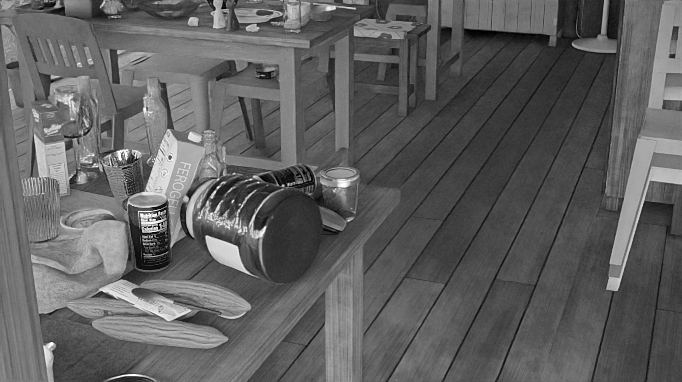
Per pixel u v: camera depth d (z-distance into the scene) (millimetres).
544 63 5955
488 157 4278
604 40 6310
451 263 3245
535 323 2853
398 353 2693
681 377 2566
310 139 4518
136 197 1520
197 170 1569
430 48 5049
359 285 1864
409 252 3328
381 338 2772
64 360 1264
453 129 4664
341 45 3754
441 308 2943
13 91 5013
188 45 3389
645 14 3381
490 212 3670
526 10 6365
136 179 1756
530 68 5832
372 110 4972
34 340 181
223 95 3855
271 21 3457
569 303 2971
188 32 3306
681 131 2960
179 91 5331
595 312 2915
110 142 4018
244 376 1268
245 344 1312
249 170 1959
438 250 3344
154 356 1282
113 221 1521
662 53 3139
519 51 6266
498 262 3250
